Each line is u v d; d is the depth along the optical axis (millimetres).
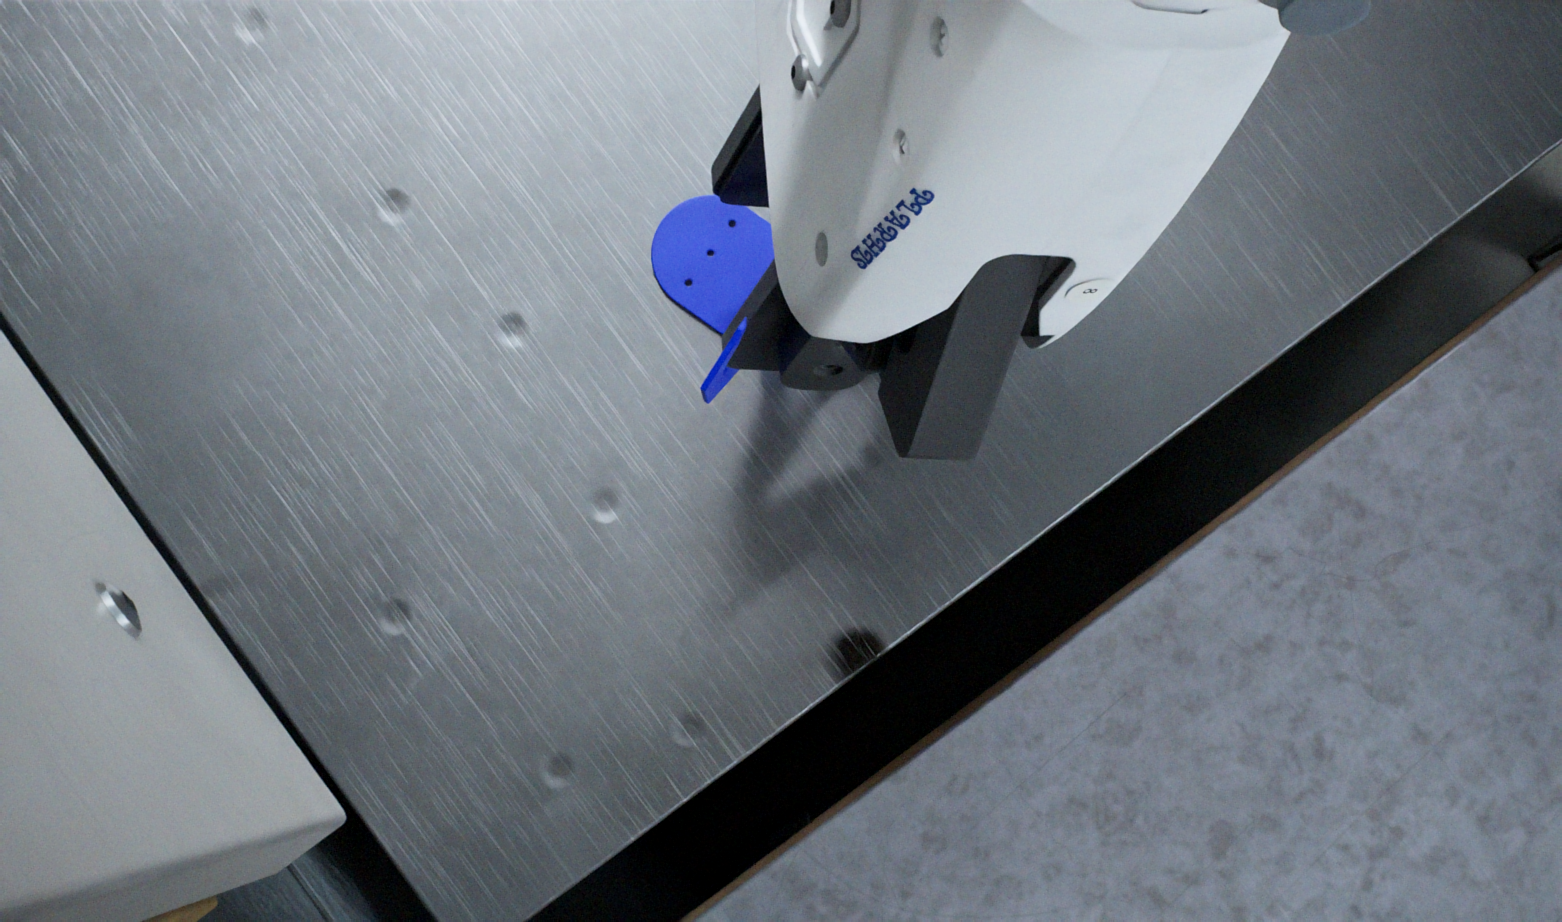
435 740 544
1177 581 547
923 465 549
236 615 547
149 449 550
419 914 636
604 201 554
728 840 1435
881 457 549
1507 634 546
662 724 545
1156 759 544
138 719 335
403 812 543
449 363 551
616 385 551
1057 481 549
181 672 379
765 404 550
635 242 553
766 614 547
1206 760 544
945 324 419
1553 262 580
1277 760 544
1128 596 547
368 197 554
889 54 384
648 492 549
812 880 542
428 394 551
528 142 555
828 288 413
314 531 548
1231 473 1452
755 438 550
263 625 546
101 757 305
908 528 548
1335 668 546
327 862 578
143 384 551
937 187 381
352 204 554
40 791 273
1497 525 548
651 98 556
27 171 555
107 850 281
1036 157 372
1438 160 555
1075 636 546
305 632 546
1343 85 556
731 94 556
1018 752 544
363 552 548
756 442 550
